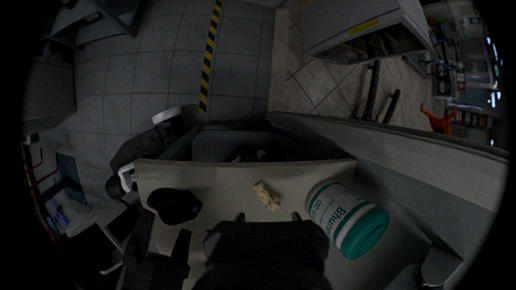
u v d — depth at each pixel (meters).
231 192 0.277
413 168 0.209
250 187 0.287
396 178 0.245
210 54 0.948
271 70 1.086
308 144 0.603
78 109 0.643
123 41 0.715
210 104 1.007
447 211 0.113
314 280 0.052
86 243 0.127
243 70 1.032
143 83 0.839
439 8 1.268
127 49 0.744
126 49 0.740
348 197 0.251
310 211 0.300
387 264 0.194
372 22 0.492
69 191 0.612
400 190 0.230
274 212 0.312
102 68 0.689
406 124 1.771
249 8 0.957
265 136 0.865
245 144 0.840
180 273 0.137
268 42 1.045
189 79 0.938
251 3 0.952
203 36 0.910
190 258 0.273
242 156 0.808
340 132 0.417
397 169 0.247
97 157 0.767
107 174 0.813
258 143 0.860
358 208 0.216
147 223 0.126
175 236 0.256
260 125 1.127
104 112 0.757
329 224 0.237
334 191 0.282
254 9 0.968
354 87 1.331
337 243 0.209
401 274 0.105
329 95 1.257
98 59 0.655
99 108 0.734
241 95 1.056
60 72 0.373
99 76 0.690
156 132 0.776
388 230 0.231
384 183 0.274
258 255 0.089
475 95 1.428
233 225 0.131
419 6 0.394
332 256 0.379
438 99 2.138
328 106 1.270
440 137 0.177
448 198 0.119
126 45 0.733
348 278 0.284
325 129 0.484
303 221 0.136
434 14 1.611
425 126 2.119
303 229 0.120
